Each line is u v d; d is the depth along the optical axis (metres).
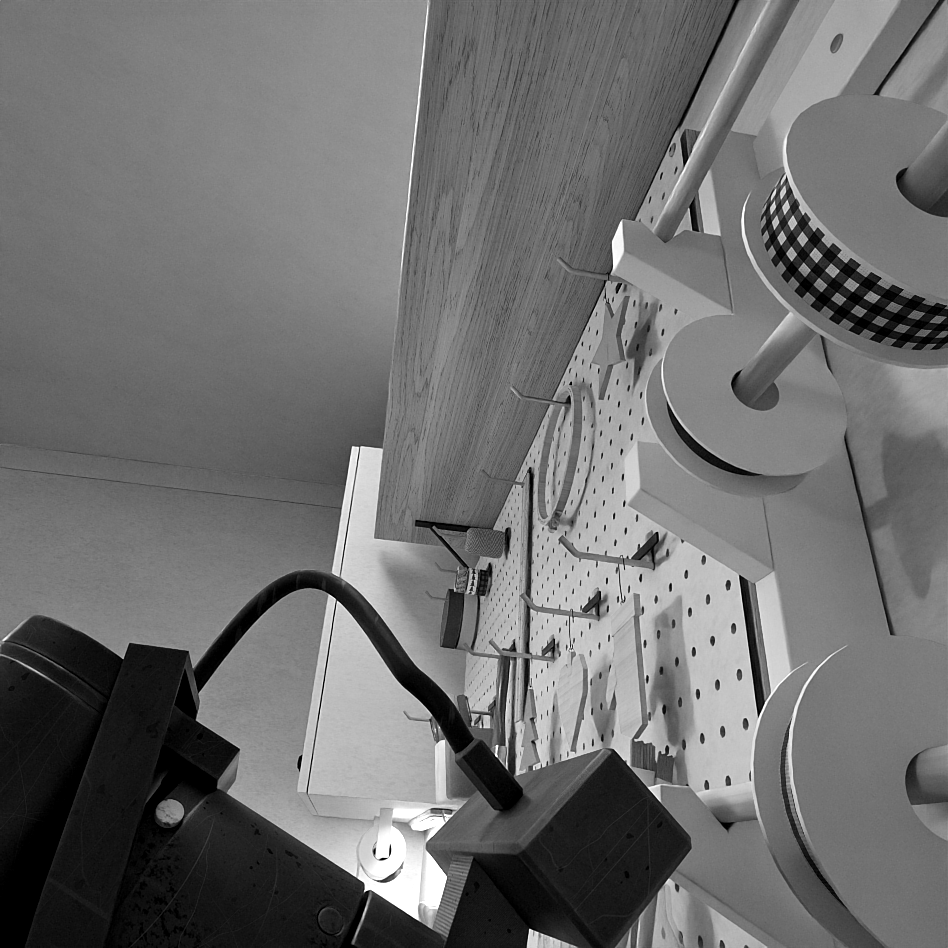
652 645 0.500
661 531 0.510
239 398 2.000
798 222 0.196
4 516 2.259
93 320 1.739
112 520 2.307
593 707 0.610
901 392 0.322
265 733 2.077
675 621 0.468
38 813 0.158
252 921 0.154
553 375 0.986
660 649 0.486
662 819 0.147
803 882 0.168
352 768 1.349
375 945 0.162
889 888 0.154
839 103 0.210
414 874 1.966
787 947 0.243
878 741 0.169
